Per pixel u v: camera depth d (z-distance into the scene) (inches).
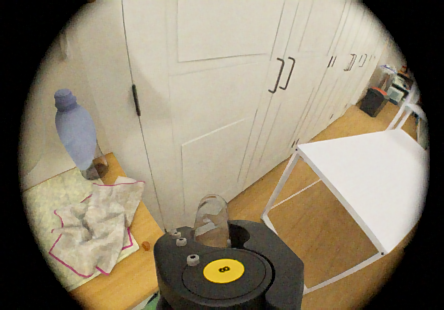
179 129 26.05
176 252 3.77
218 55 23.19
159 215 35.11
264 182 67.85
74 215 12.90
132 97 18.49
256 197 62.37
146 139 23.07
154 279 11.84
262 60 30.08
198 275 2.91
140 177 25.89
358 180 31.08
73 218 12.77
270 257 3.31
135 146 22.30
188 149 30.05
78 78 13.93
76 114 12.66
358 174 32.30
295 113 55.11
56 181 16.06
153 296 29.72
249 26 23.63
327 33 40.00
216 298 2.34
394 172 34.29
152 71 18.51
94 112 16.57
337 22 40.31
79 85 14.30
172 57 19.30
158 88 20.16
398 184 31.65
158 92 20.45
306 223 57.04
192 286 2.63
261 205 60.22
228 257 3.45
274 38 28.77
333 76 61.15
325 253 50.08
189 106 24.87
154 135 23.59
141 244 13.49
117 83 16.59
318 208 61.90
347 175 31.70
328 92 67.77
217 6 18.84
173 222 41.13
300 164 77.95
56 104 11.70
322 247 51.41
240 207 58.68
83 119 13.16
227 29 21.64
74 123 12.62
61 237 12.40
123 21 13.99
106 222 13.02
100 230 12.99
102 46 13.84
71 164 17.60
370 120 124.87
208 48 21.53
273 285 2.51
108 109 17.41
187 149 29.87
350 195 28.19
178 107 23.68
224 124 33.26
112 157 19.66
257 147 49.69
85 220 13.59
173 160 29.00
